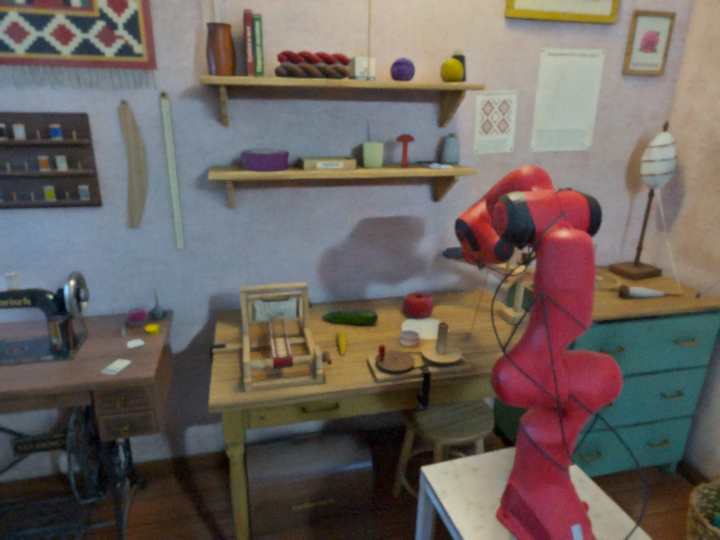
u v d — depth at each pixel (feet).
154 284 5.792
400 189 6.128
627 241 7.220
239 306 6.130
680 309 5.795
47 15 4.693
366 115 5.733
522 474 3.347
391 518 6.030
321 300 6.368
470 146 6.161
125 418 4.552
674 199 6.697
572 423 3.128
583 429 6.073
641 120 6.616
